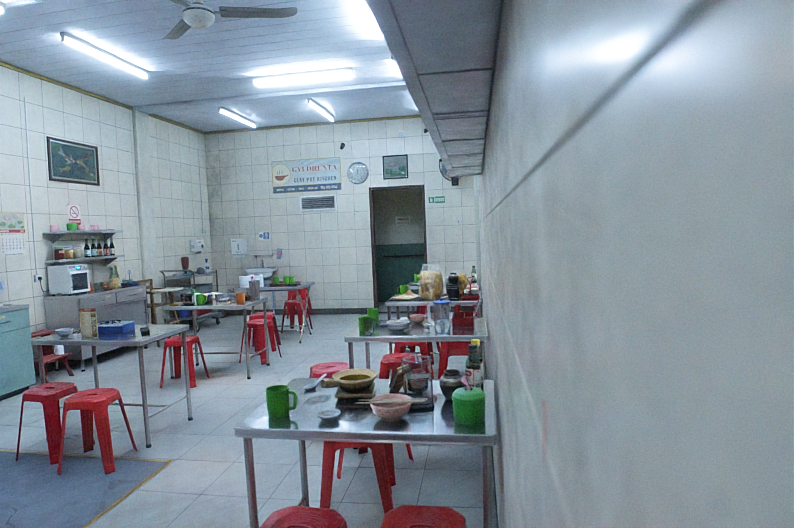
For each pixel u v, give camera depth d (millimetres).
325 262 8832
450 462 3025
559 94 392
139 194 7106
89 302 5558
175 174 8085
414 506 1730
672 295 179
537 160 540
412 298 4848
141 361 3346
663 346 189
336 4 4184
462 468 2941
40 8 3902
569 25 340
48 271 5487
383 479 2385
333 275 8826
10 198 5080
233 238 9059
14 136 5137
